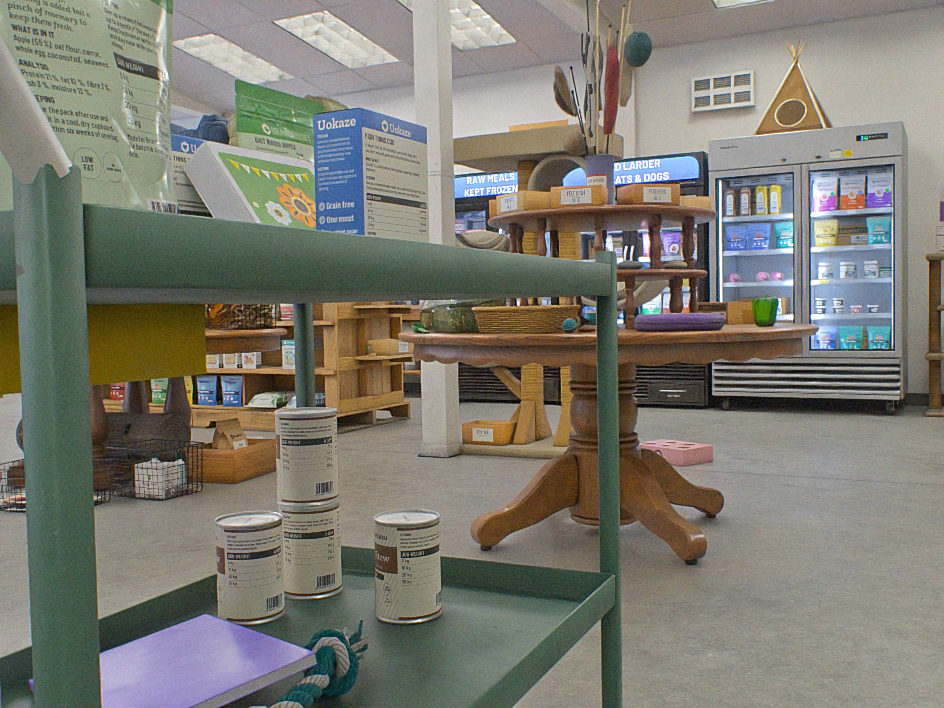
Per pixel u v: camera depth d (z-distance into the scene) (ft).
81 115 1.702
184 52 29.011
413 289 2.091
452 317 10.107
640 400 25.325
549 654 2.862
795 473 15.146
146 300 2.418
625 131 27.583
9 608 8.925
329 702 2.641
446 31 17.433
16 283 1.331
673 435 19.853
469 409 25.832
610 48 10.741
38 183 1.210
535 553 10.536
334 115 2.697
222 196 2.938
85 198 1.690
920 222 24.275
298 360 4.063
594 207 9.960
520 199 10.406
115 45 1.802
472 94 29.996
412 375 31.527
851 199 22.895
